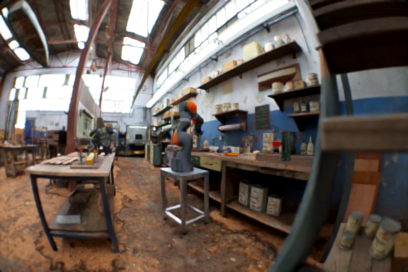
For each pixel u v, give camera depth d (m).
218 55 3.210
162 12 4.209
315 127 1.506
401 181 0.442
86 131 3.022
